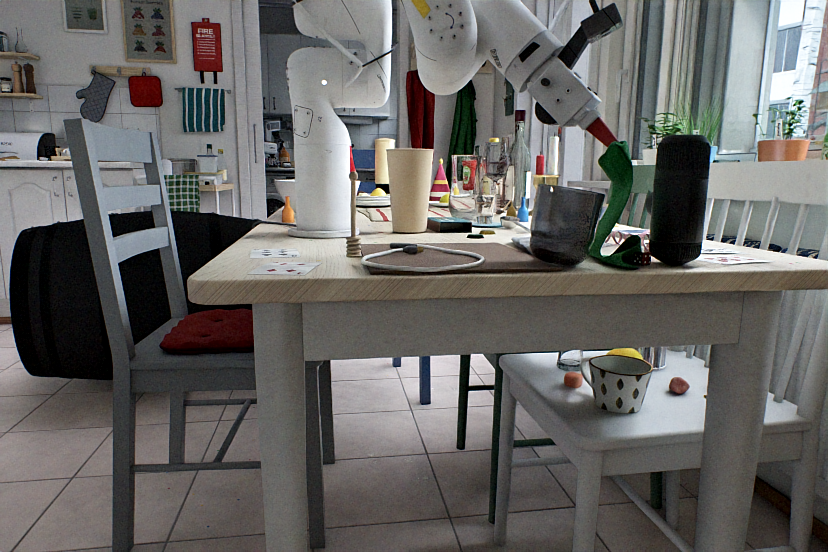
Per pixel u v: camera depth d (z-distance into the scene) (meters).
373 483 1.593
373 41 0.930
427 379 2.129
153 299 2.047
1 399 2.156
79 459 1.711
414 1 0.650
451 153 3.846
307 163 0.956
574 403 1.002
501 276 0.625
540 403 1.021
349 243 0.744
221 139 3.717
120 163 3.071
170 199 3.068
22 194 3.051
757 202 1.551
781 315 1.359
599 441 0.868
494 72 3.910
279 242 0.902
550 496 1.536
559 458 1.317
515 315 0.705
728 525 0.818
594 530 0.906
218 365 1.221
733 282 0.670
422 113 3.768
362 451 1.776
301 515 0.712
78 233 2.090
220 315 1.508
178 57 3.590
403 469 1.670
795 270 0.682
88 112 3.527
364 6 0.897
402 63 3.795
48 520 1.411
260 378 0.670
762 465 1.552
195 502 1.494
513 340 0.710
